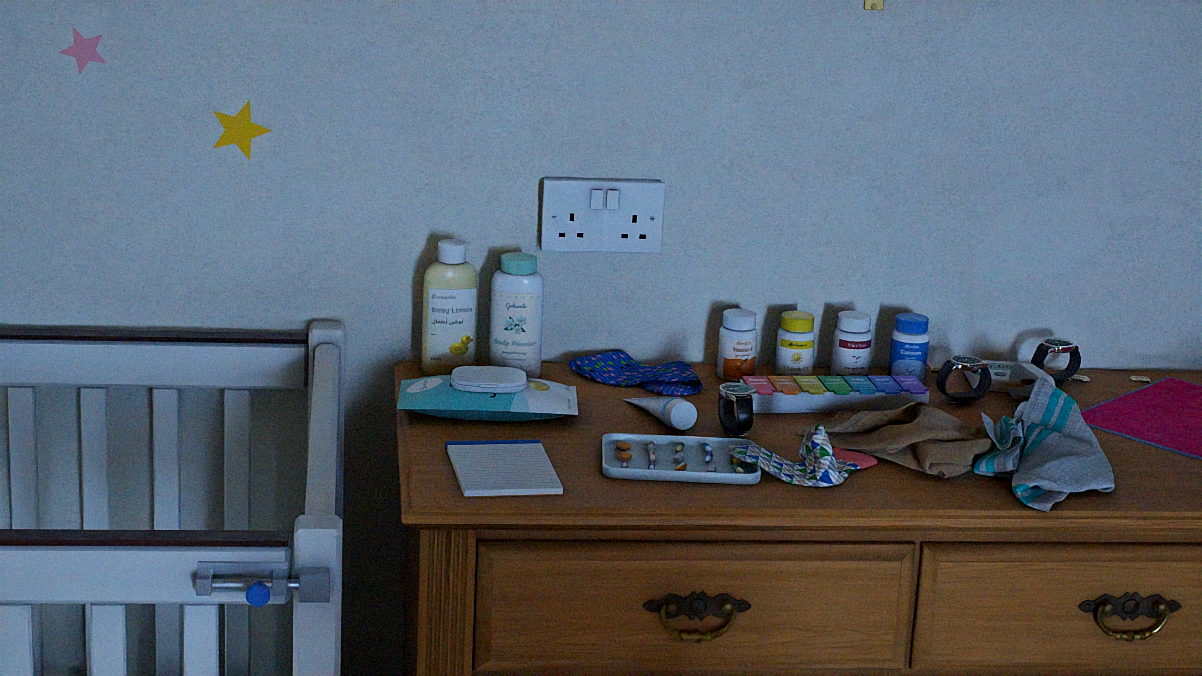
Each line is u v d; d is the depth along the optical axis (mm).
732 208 2649
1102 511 2261
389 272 2625
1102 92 2657
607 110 2595
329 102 2555
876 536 2270
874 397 2531
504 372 2468
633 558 2229
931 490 2294
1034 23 2622
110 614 1988
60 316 2597
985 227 2693
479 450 2321
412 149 2583
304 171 2577
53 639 2720
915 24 2606
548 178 2602
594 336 2679
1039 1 2614
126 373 2571
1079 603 2300
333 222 2599
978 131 2655
